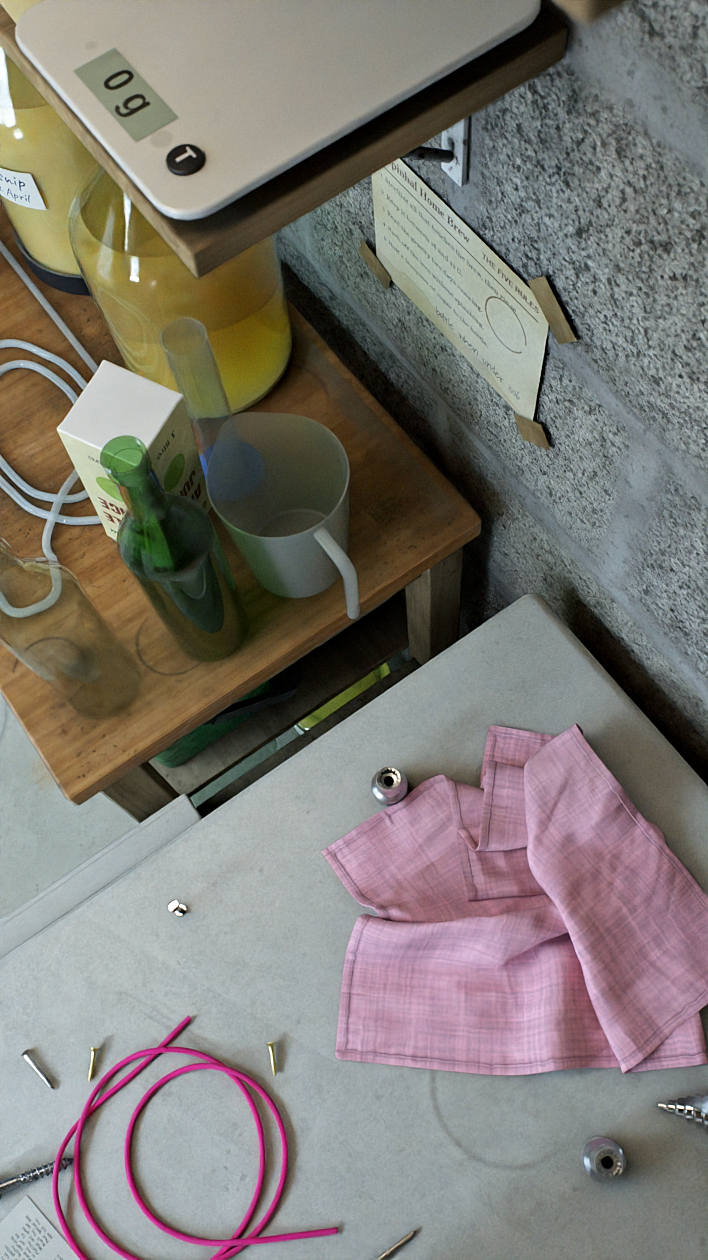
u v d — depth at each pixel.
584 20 0.183
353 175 0.529
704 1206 0.791
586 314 0.697
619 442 0.763
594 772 0.873
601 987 0.832
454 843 0.900
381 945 0.848
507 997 0.851
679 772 0.909
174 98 0.517
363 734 0.942
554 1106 0.823
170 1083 0.849
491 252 0.749
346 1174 0.816
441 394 0.996
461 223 0.762
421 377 1.010
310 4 0.534
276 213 0.517
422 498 1.012
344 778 0.929
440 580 1.098
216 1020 0.864
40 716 0.960
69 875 0.936
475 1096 0.829
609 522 0.850
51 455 1.060
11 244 1.162
